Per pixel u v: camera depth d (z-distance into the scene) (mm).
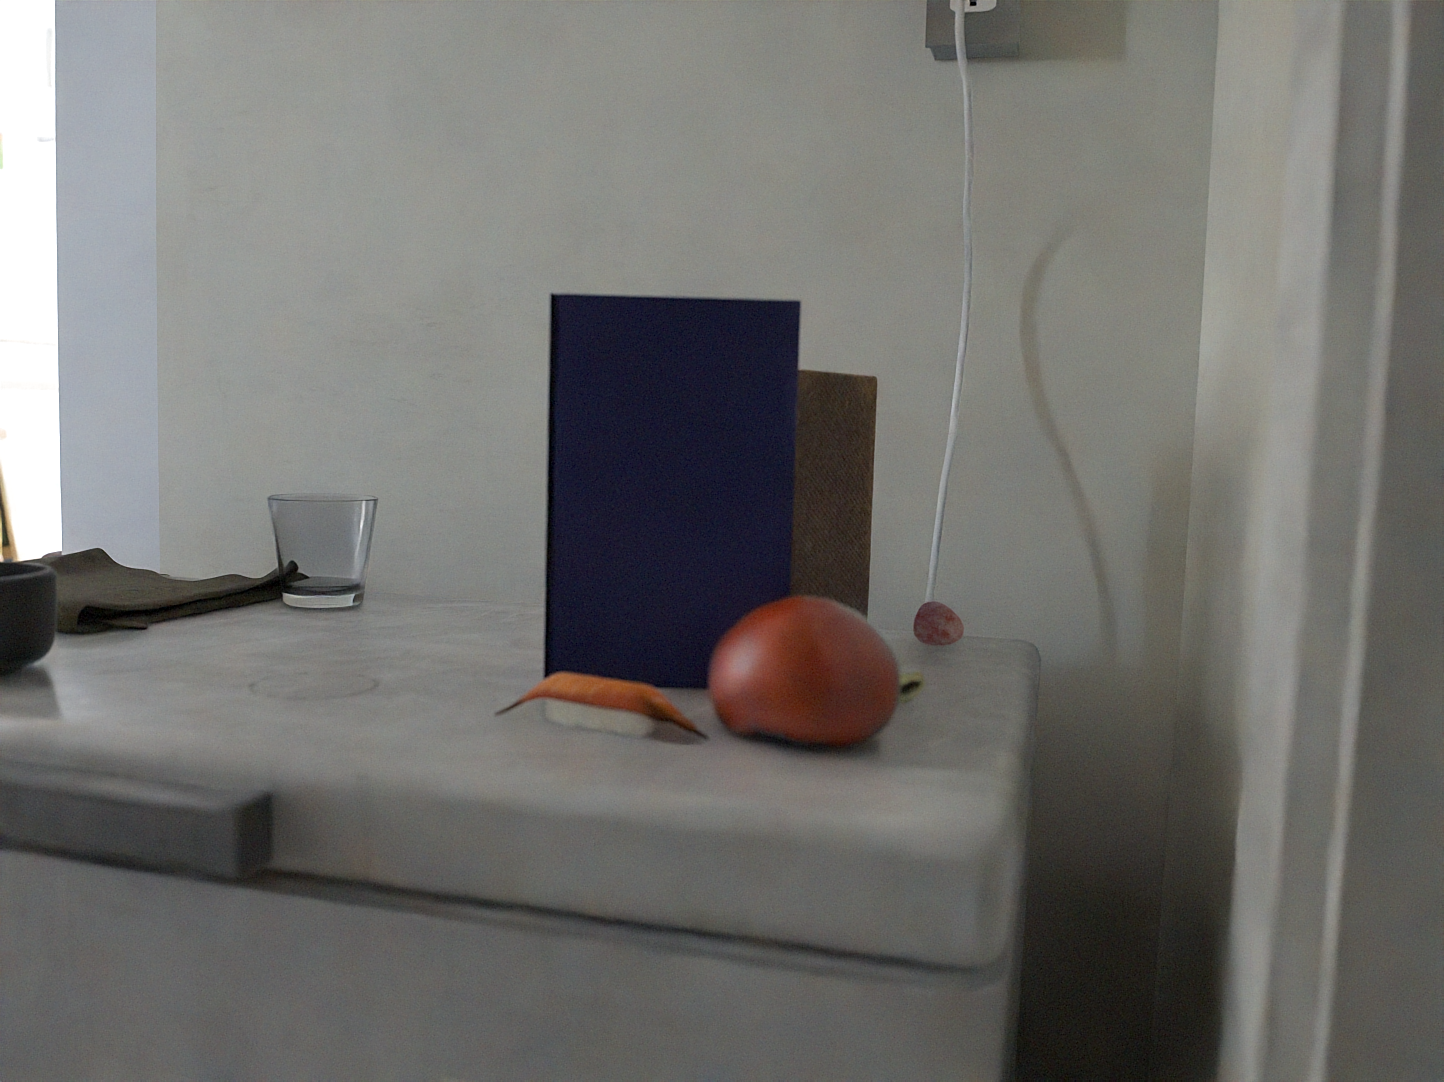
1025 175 992
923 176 1013
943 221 1012
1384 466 389
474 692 710
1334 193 400
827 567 864
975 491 1025
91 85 1215
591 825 535
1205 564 849
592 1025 548
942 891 497
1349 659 405
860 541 907
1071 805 1027
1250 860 471
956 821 507
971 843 496
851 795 538
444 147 1122
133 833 568
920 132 1011
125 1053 619
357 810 565
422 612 975
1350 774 399
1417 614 390
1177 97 957
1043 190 990
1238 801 634
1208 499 853
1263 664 469
